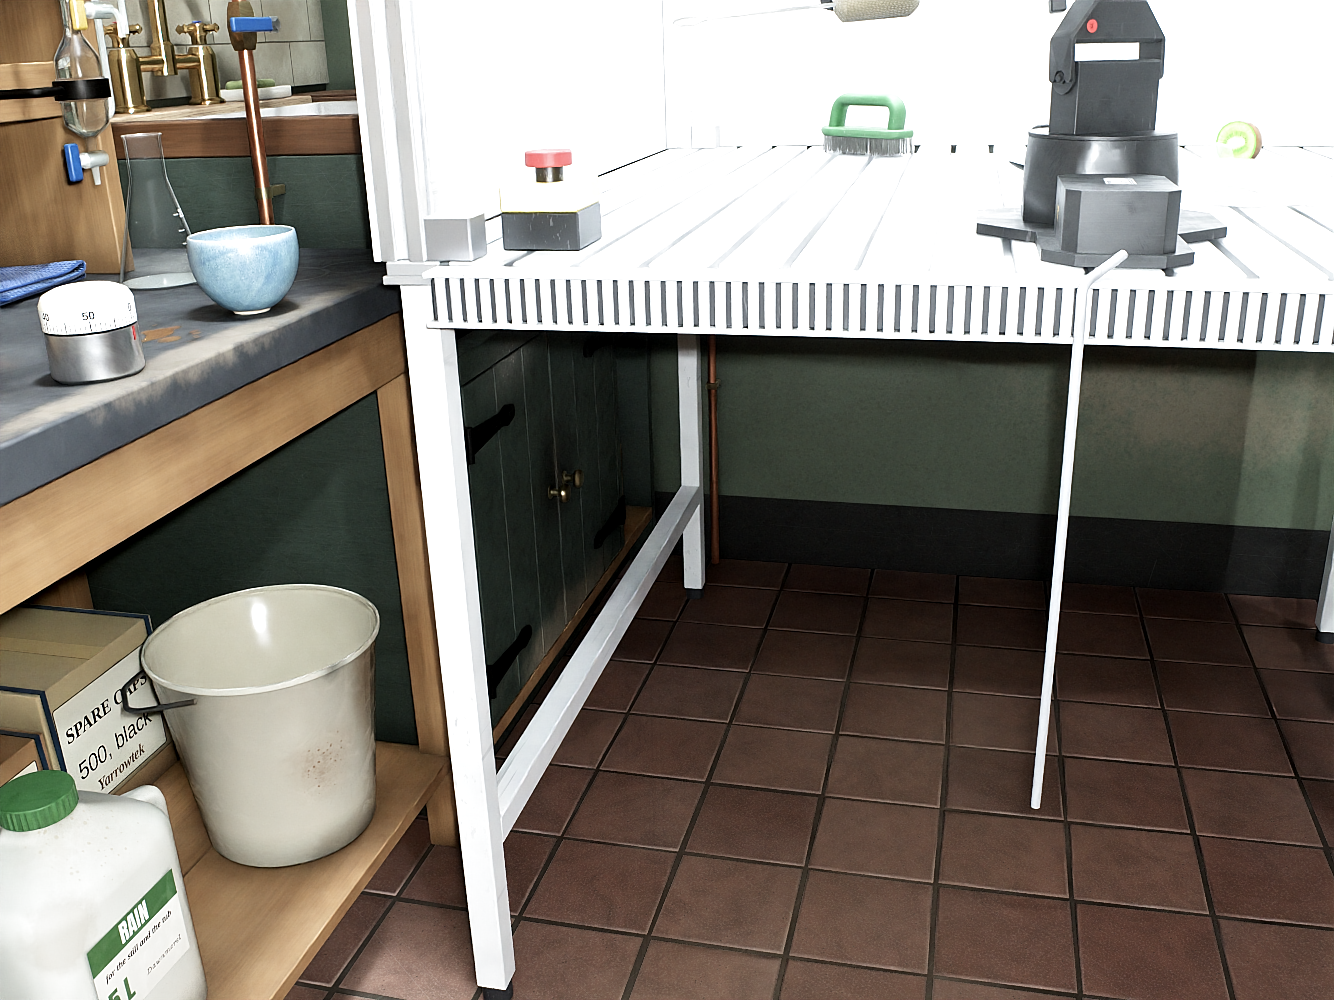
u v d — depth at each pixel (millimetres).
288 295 1089
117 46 1589
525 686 1689
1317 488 2042
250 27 1186
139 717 1415
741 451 2273
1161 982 1271
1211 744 1693
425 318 1018
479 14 1168
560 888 1453
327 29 2181
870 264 919
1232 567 2124
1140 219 873
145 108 1618
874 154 1817
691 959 1334
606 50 1583
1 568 744
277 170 1326
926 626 2065
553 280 943
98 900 939
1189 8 1721
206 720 1192
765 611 2138
